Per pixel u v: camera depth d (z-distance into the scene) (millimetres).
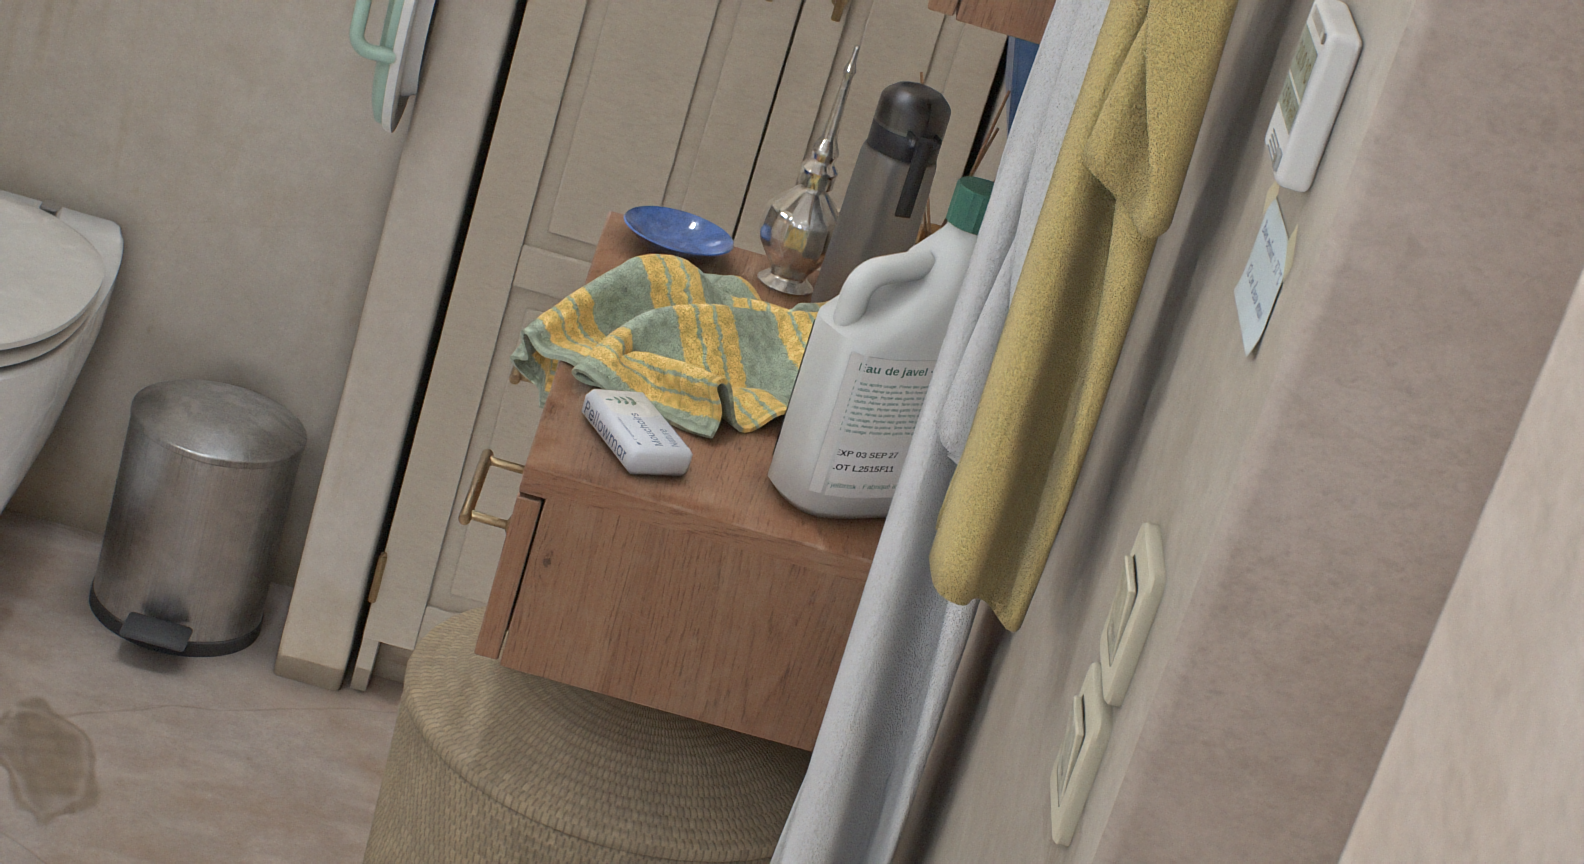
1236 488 1627
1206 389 1765
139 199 3765
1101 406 1911
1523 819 550
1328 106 1616
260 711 3672
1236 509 1629
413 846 2712
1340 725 1671
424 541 3671
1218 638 1655
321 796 3546
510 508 3652
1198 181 1989
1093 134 1847
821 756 2311
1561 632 558
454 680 2734
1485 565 615
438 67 3455
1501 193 1554
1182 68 1794
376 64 3396
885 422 2493
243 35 3681
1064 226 1890
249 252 3784
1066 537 2110
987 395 1947
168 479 3647
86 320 3517
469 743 2664
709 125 3460
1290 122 1635
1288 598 1644
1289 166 1630
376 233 3767
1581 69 1528
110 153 3745
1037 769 1965
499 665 2746
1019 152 2165
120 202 3768
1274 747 1678
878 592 2258
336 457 3641
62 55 3701
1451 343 1585
